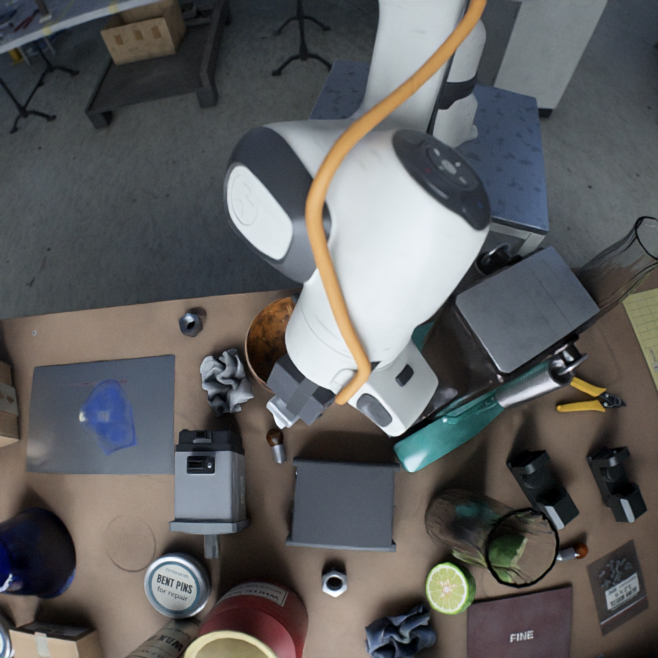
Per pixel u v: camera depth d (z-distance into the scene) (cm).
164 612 38.2
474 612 39.4
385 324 23.0
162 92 188.6
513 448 47.9
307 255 22.6
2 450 48.2
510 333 26.3
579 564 41.2
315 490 42.4
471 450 48.1
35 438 48.9
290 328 29.3
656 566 39.7
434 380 30.6
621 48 240.2
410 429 49.4
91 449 48.5
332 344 25.4
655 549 40.7
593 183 176.8
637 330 53.5
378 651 37.1
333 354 26.0
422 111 26.8
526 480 42.7
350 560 43.3
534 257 28.7
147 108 204.9
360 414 50.3
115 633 38.8
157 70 198.5
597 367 51.6
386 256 19.7
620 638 36.2
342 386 27.8
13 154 199.2
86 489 46.5
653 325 53.8
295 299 31.7
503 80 172.9
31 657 32.1
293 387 32.1
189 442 42.7
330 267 21.0
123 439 49.0
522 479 43.7
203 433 41.9
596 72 220.4
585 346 53.0
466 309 27.1
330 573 41.4
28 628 35.0
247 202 23.7
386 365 27.9
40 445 48.5
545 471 44.1
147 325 55.7
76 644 33.7
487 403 47.6
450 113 59.1
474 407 47.7
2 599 39.1
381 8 23.1
